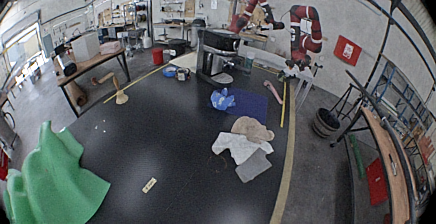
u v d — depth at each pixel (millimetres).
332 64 2900
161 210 321
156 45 4858
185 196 374
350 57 2325
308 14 720
